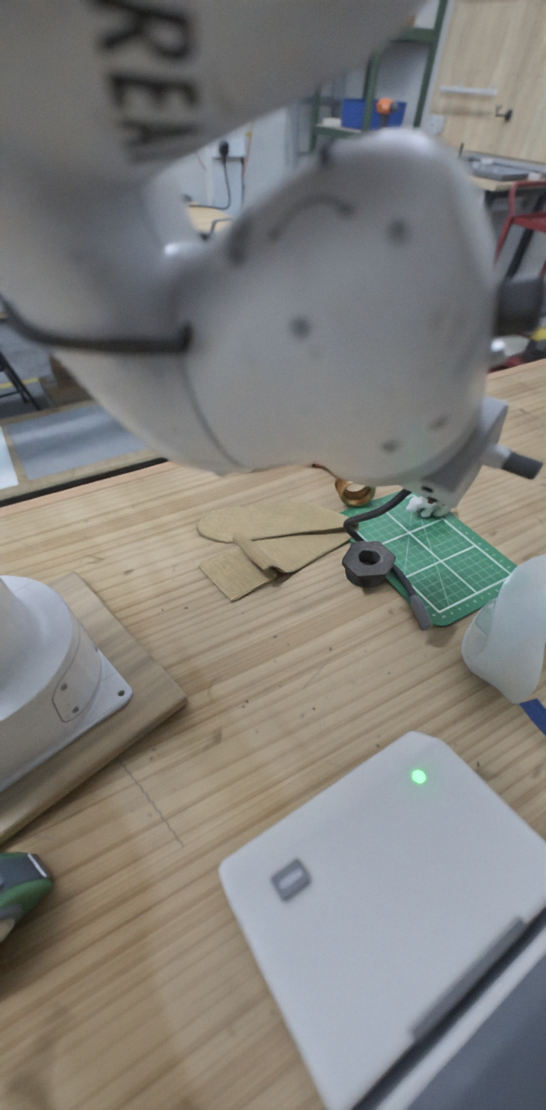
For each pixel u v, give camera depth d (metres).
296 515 0.470
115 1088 0.211
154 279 0.117
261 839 0.196
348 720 0.334
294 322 0.096
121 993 0.233
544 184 2.015
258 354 0.105
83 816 0.286
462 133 2.504
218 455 0.141
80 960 0.241
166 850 0.275
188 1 0.062
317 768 0.310
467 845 0.180
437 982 0.150
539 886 0.169
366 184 0.089
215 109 0.080
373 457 0.142
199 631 0.382
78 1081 0.212
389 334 0.093
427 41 2.467
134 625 0.384
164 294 0.117
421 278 0.089
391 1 0.068
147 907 0.256
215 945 0.246
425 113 2.651
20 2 0.063
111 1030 0.224
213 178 1.516
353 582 0.418
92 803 0.291
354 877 0.174
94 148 0.084
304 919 0.165
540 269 2.458
